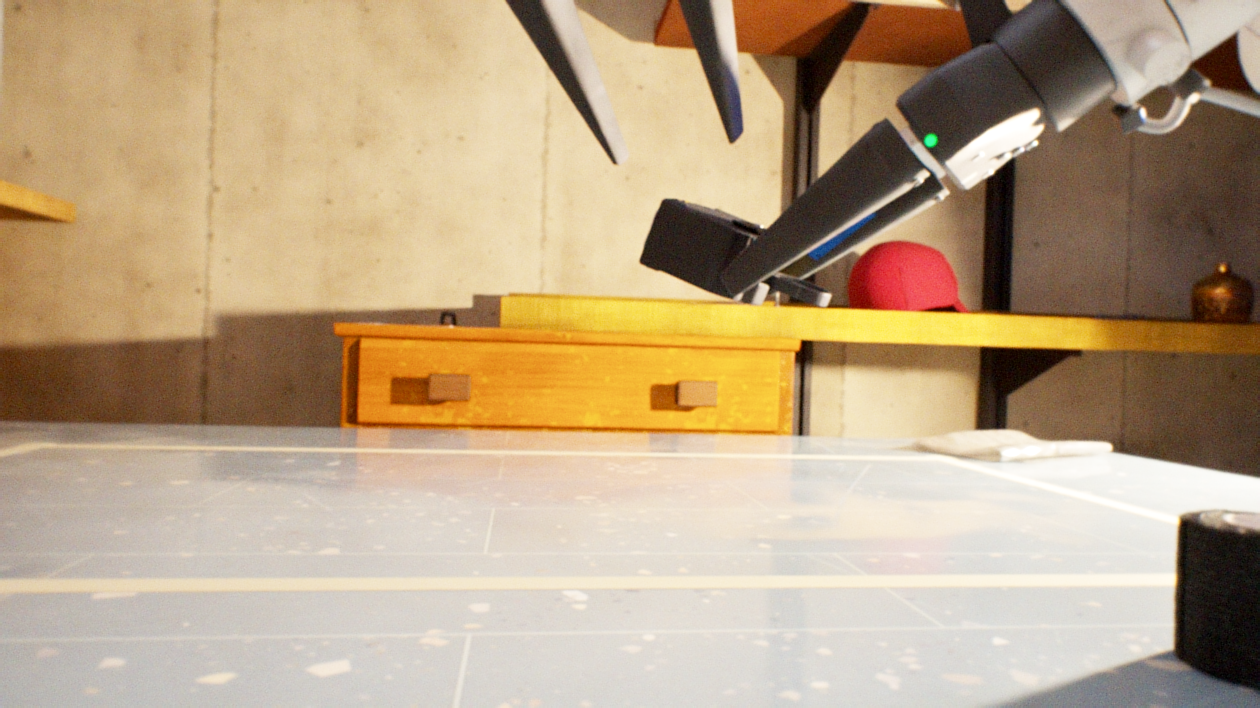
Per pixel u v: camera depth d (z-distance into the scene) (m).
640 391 1.316
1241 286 1.603
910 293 1.443
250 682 0.259
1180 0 0.355
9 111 1.534
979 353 1.758
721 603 0.355
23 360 1.540
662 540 0.470
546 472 0.711
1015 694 0.268
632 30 1.668
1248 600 0.279
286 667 0.271
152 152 1.564
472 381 1.285
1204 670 0.291
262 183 1.587
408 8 1.616
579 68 0.447
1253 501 0.675
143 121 1.561
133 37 1.558
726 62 0.408
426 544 0.443
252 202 1.585
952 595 0.378
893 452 0.944
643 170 1.672
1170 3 0.356
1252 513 0.319
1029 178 1.768
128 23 1.557
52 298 1.545
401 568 0.394
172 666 0.269
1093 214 1.786
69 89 1.546
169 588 0.351
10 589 0.343
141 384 1.564
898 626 0.332
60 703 0.240
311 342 1.599
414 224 1.620
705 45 0.402
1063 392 1.781
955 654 0.303
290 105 1.592
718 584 0.384
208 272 1.577
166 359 1.569
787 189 1.707
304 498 0.560
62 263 1.547
